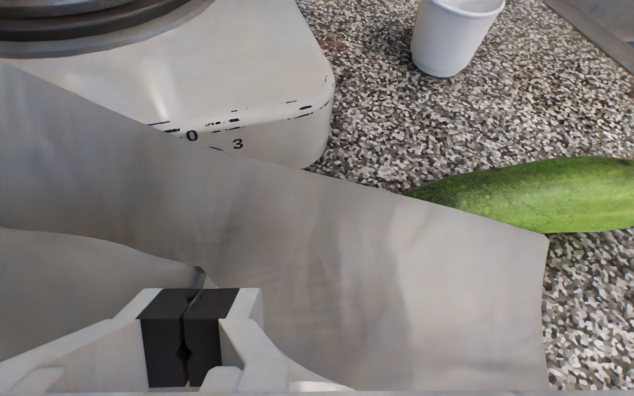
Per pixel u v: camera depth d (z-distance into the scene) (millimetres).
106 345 73
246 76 184
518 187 195
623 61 348
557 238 227
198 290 93
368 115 273
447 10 256
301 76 188
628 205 198
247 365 63
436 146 262
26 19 175
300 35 209
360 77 298
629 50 362
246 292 91
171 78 178
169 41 194
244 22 211
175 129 162
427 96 292
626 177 198
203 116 166
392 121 272
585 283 211
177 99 170
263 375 60
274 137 185
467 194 188
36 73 171
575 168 200
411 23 353
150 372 83
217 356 82
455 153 260
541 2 404
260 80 184
